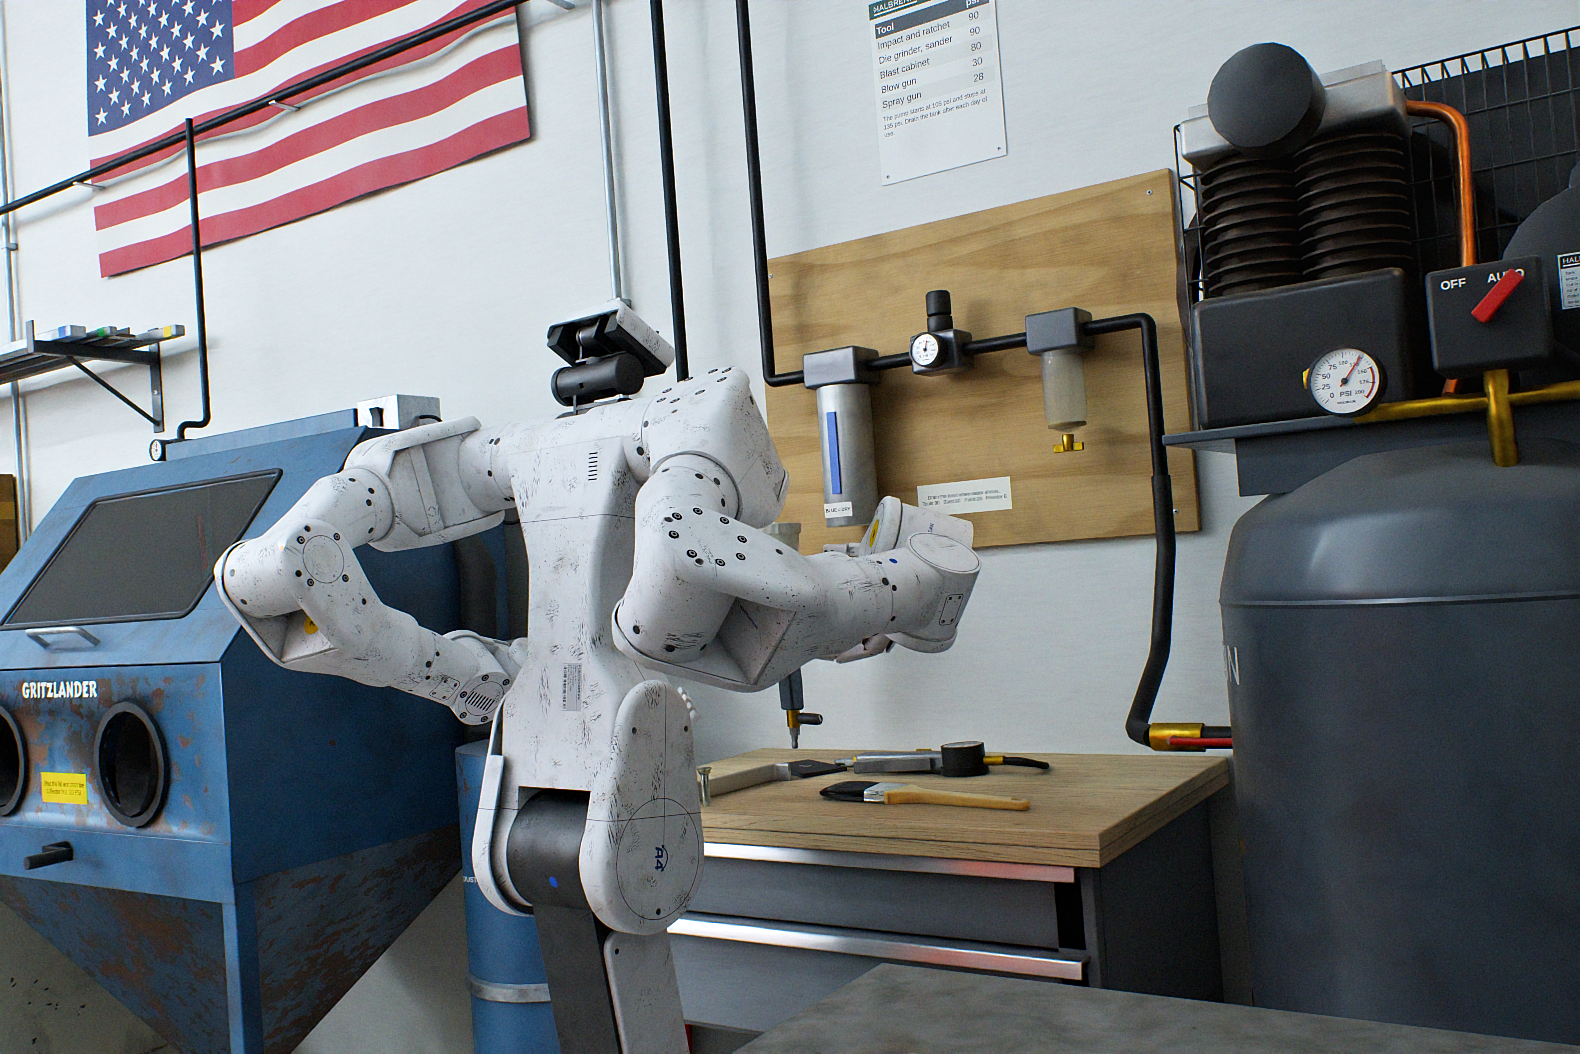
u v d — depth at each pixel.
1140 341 1.905
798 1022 0.904
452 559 2.370
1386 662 1.185
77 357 3.128
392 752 2.226
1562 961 1.116
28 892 2.376
